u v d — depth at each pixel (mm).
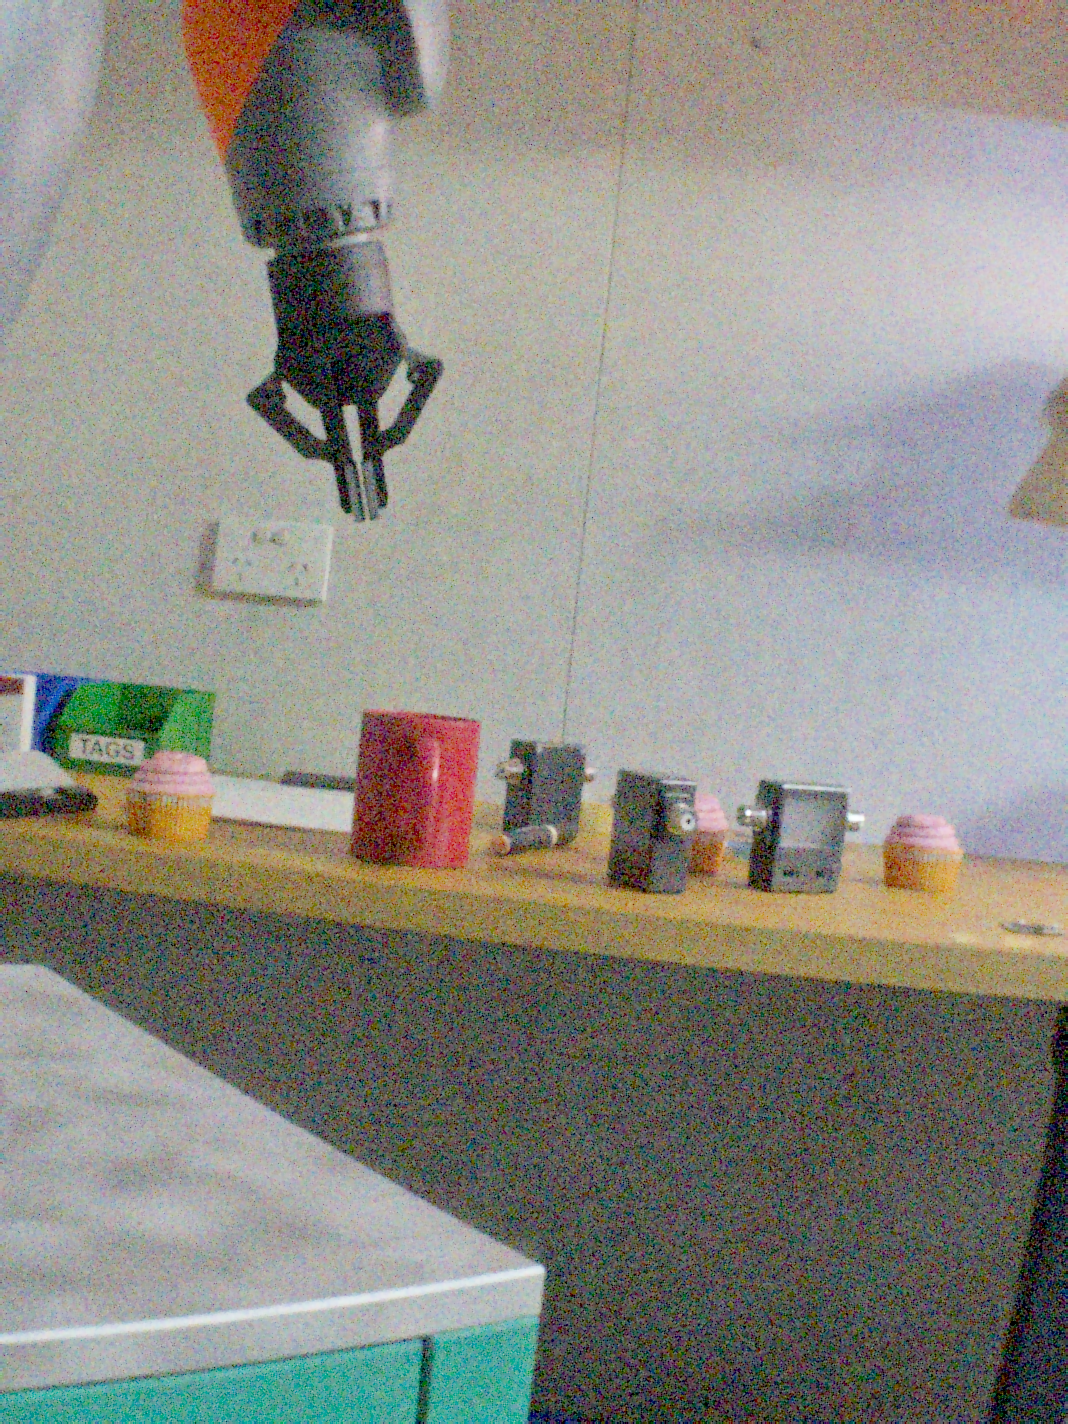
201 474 1626
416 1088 1616
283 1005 1629
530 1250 1607
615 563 1580
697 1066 1583
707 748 1574
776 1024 1573
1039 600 1534
